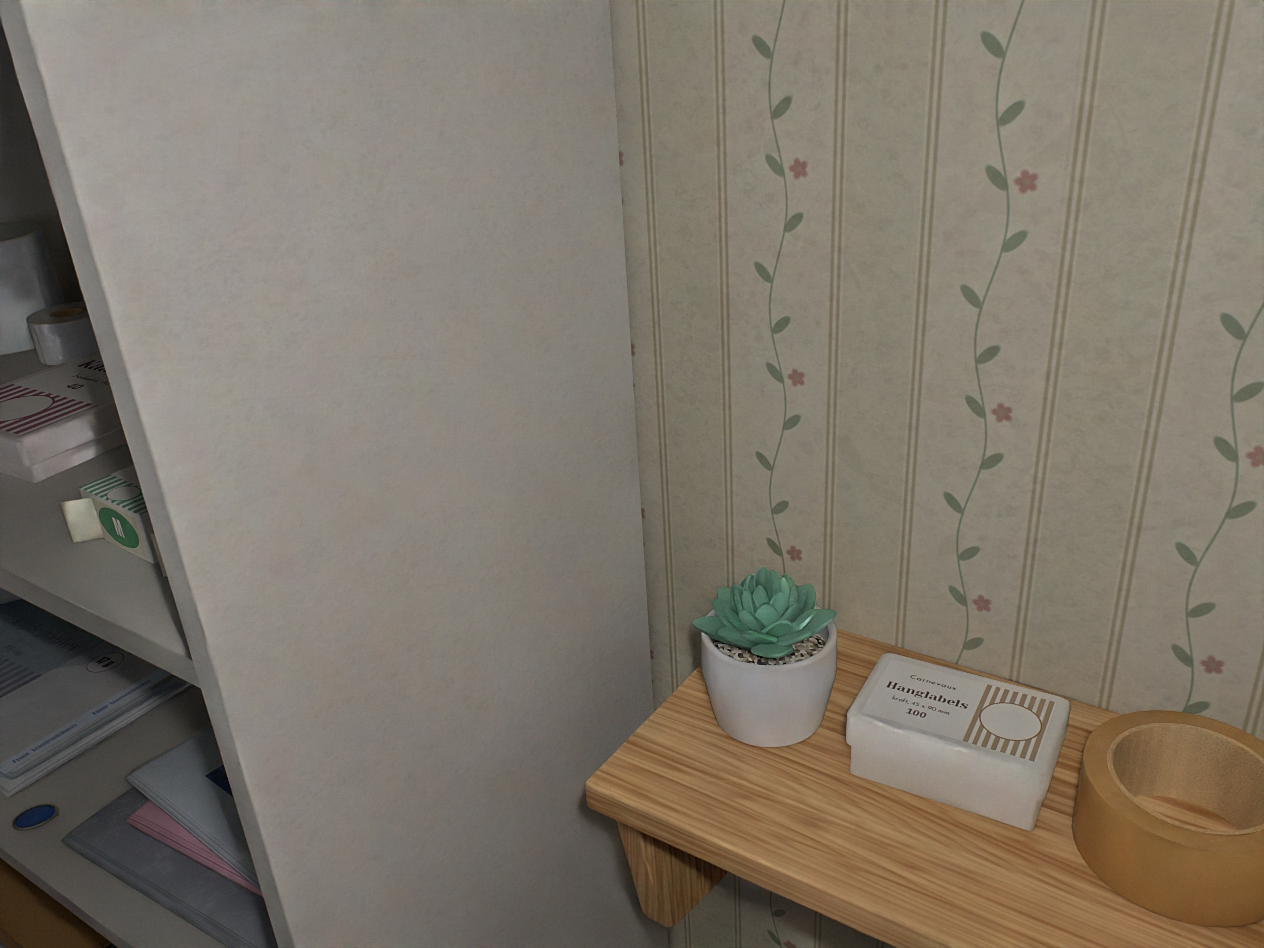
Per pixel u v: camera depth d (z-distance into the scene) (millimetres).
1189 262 532
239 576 500
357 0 487
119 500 630
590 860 840
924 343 630
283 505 513
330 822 586
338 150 496
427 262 558
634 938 937
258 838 550
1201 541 585
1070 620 649
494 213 593
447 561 621
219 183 448
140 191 421
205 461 471
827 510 718
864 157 605
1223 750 560
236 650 507
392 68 512
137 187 419
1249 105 492
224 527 487
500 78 574
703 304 707
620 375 732
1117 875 528
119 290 422
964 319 610
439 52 535
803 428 702
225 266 459
